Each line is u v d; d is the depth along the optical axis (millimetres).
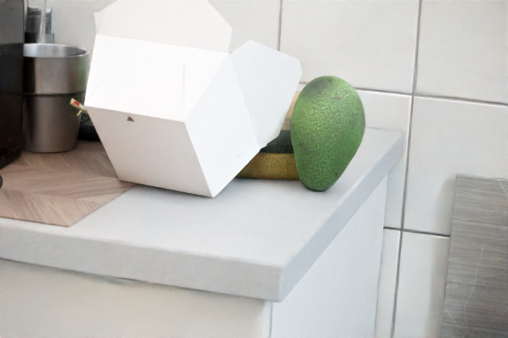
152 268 908
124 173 1059
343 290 1192
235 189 1070
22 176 1065
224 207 1013
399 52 1338
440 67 1329
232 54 984
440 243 1372
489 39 1308
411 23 1327
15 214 955
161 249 903
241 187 1077
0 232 937
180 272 903
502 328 1362
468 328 1373
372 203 1291
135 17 1010
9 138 1093
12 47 1079
